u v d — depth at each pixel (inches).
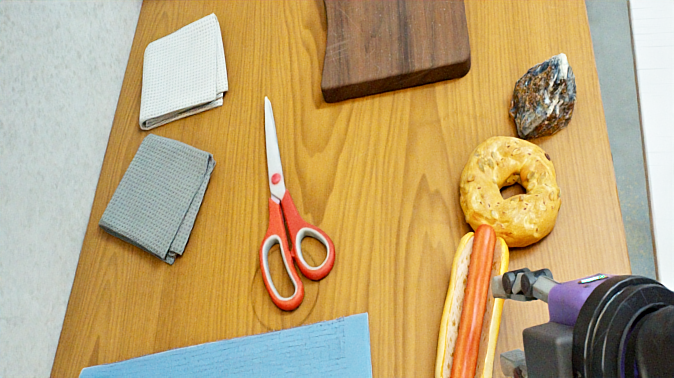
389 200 23.02
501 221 20.31
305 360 20.76
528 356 13.16
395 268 21.77
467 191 21.08
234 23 29.42
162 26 30.70
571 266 20.17
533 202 20.21
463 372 18.13
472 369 18.27
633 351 11.07
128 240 25.27
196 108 27.49
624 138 60.41
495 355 19.58
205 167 25.16
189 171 25.47
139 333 23.37
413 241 22.04
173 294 23.72
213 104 27.32
